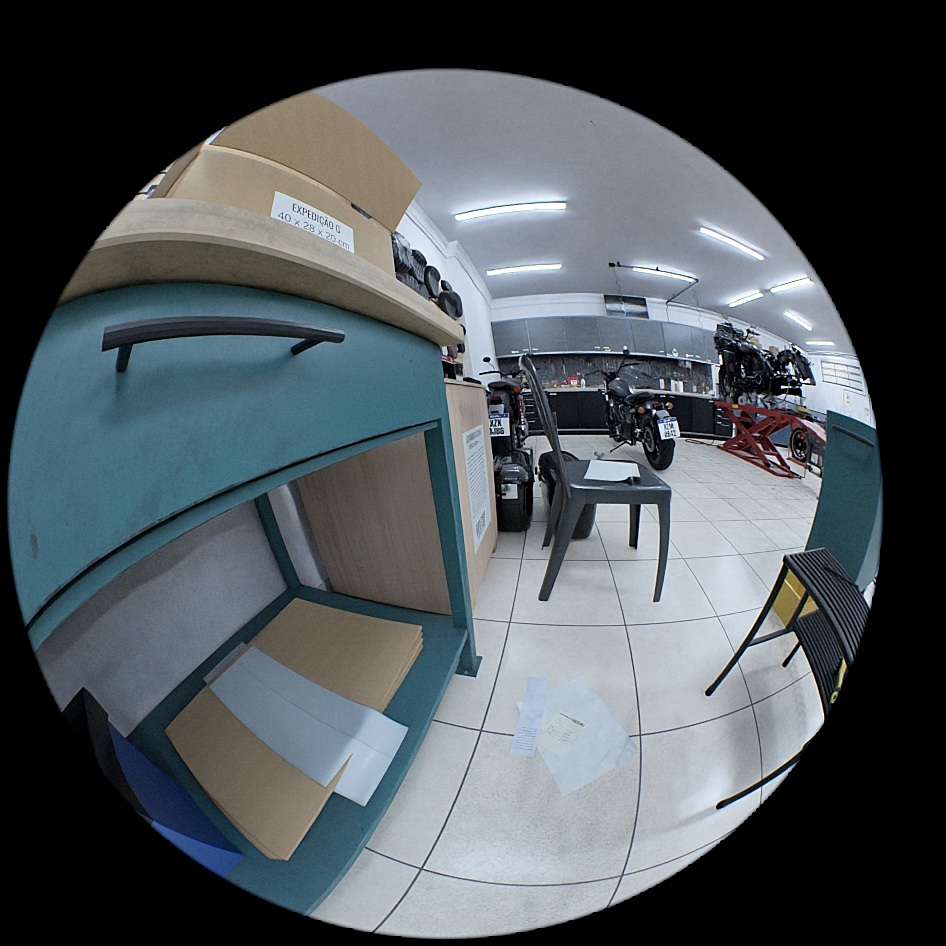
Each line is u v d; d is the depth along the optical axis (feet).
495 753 1.431
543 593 2.998
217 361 0.338
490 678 2.155
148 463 0.242
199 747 0.698
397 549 2.769
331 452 0.737
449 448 1.585
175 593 1.573
